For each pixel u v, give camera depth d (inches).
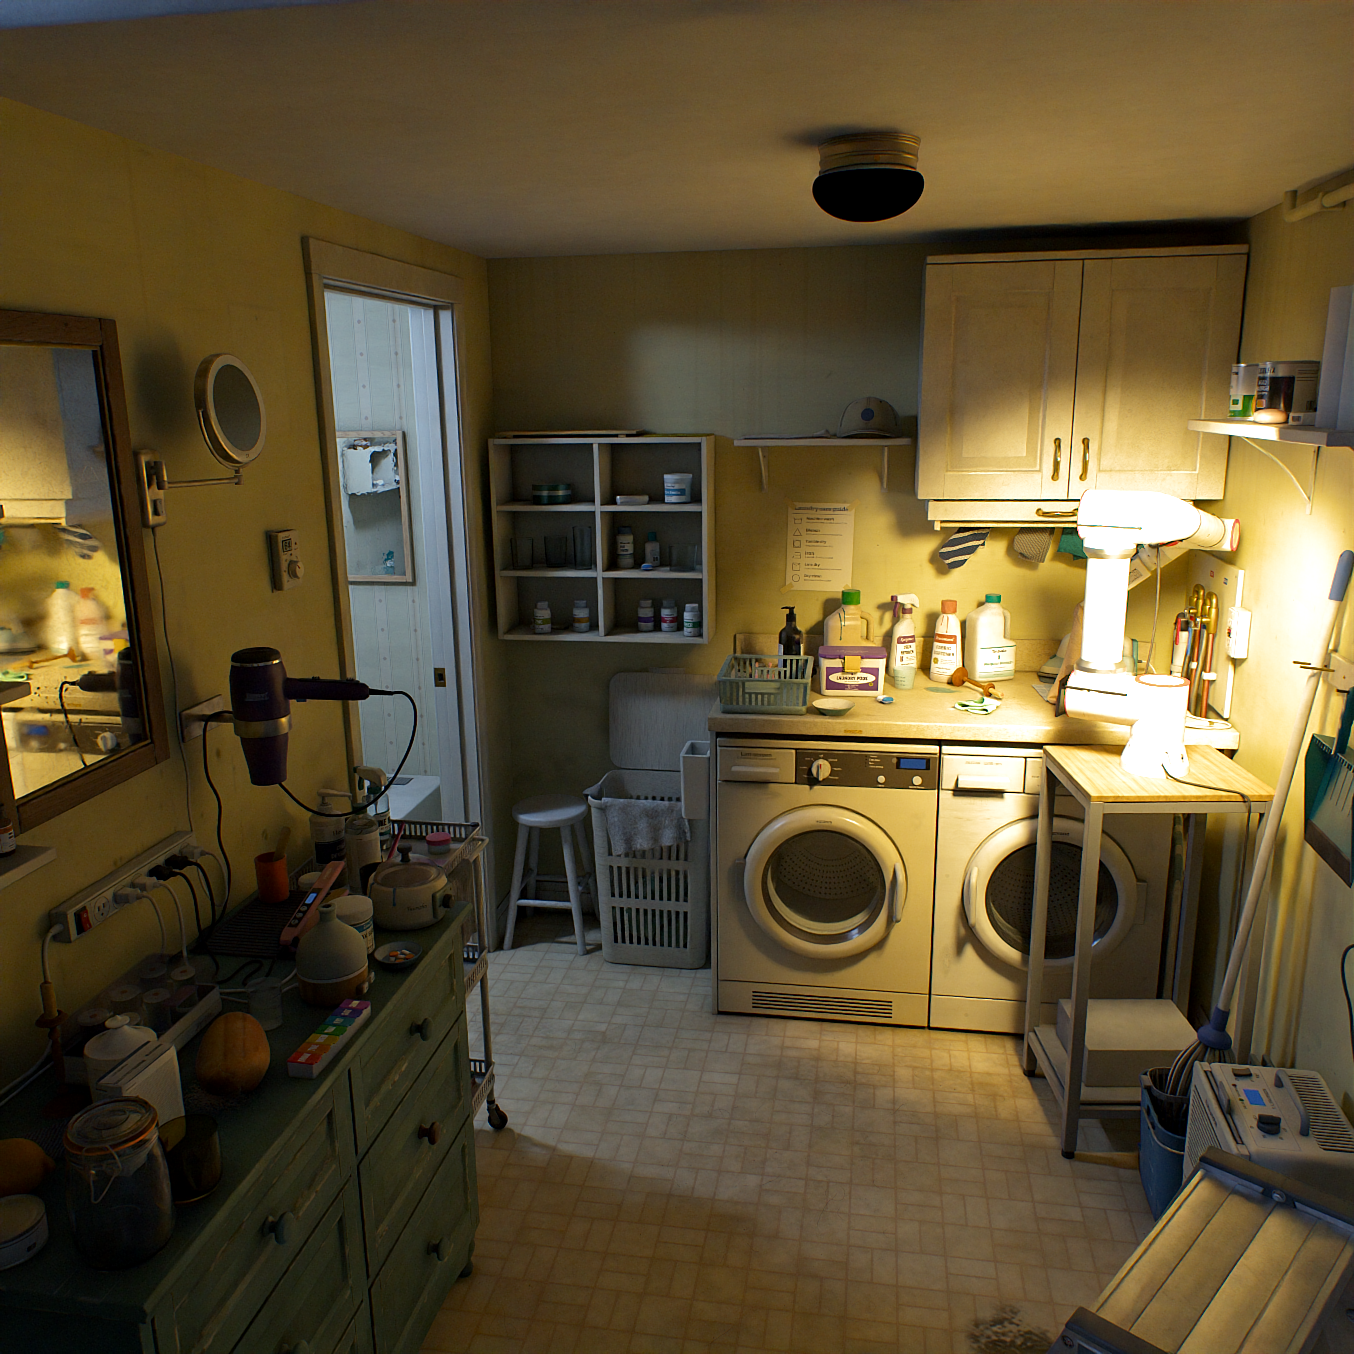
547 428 146.21
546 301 142.45
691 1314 90.97
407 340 160.12
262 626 92.93
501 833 154.52
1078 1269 95.01
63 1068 63.38
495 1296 93.08
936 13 52.45
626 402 143.74
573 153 81.55
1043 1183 105.36
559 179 91.26
